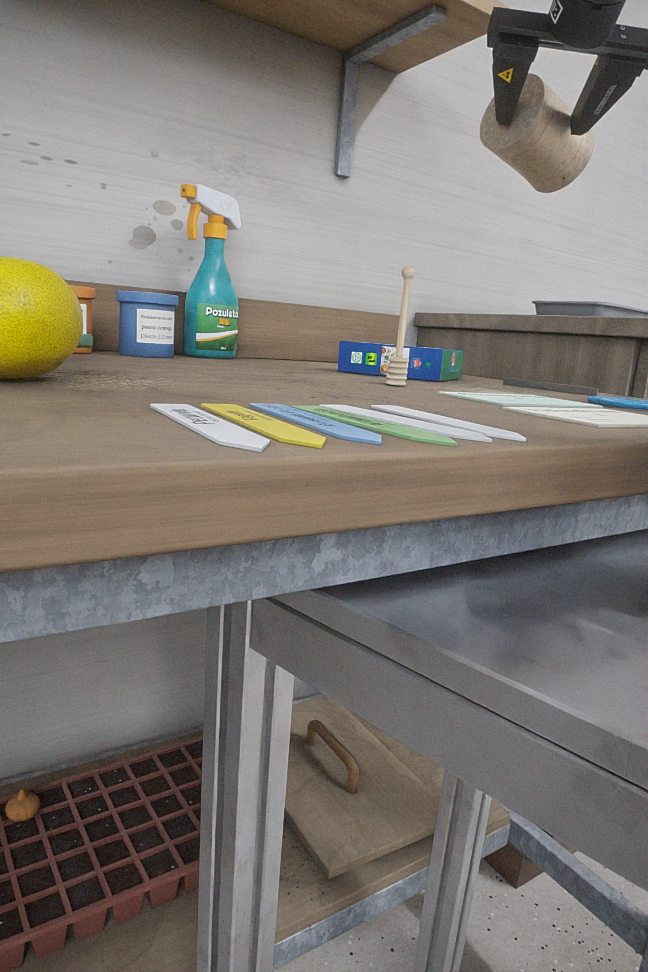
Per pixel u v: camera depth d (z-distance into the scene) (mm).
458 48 1075
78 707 990
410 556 308
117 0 782
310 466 217
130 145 834
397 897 799
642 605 312
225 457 203
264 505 211
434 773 976
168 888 707
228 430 248
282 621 324
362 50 923
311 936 725
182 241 903
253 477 206
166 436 233
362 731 1033
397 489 241
